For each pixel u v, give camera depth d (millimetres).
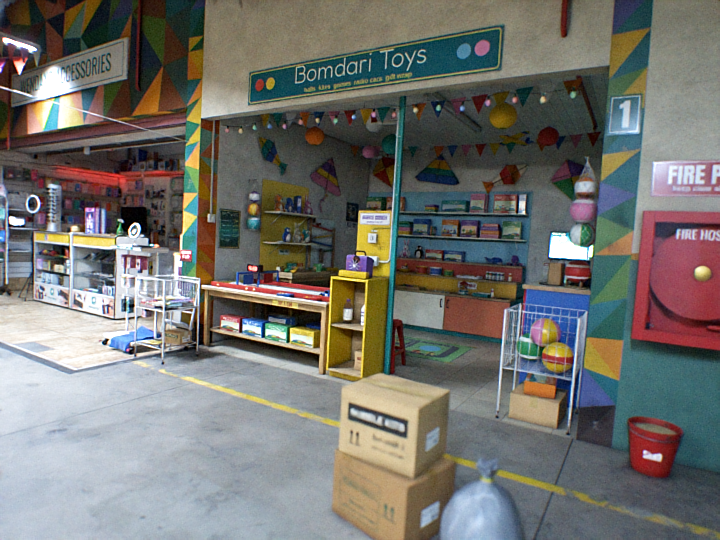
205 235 4773
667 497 2241
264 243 5523
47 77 6107
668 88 2585
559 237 5937
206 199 4744
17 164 7732
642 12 2634
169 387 3463
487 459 2571
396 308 6423
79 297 6268
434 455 1896
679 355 2603
